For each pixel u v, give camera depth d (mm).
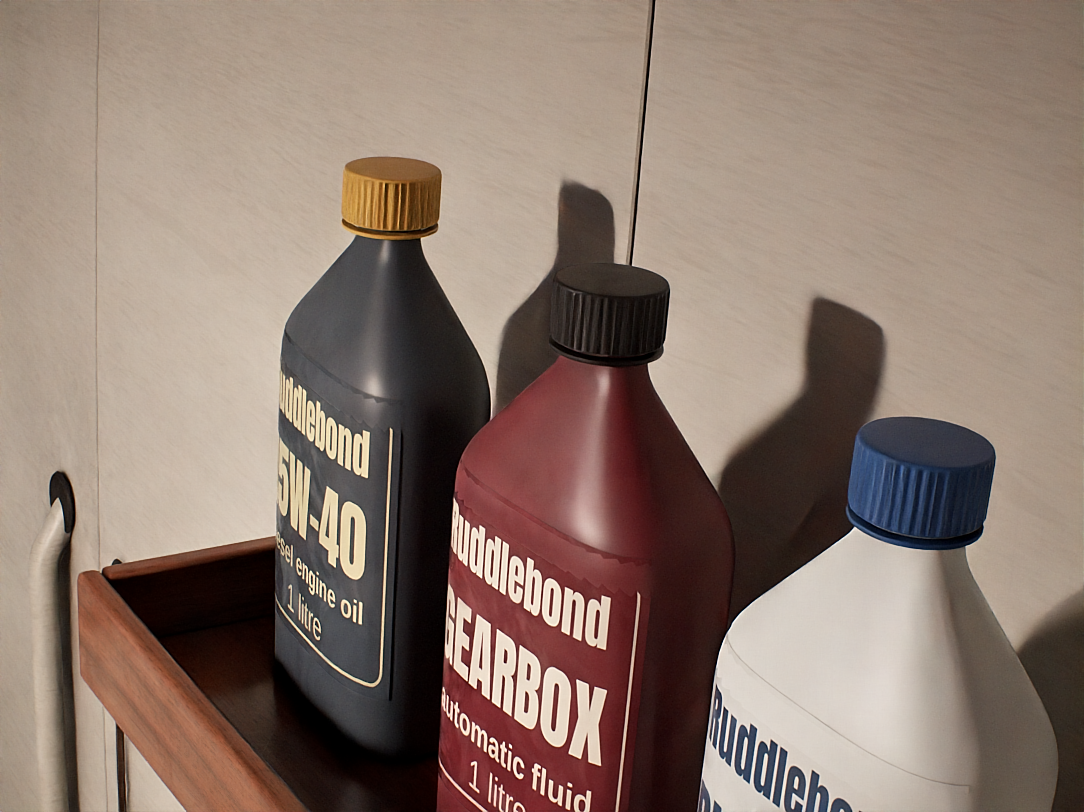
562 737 662
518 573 664
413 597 776
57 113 1376
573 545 640
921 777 512
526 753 679
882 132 659
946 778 510
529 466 661
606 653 641
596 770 657
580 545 638
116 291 1316
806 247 702
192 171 1174
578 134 815
